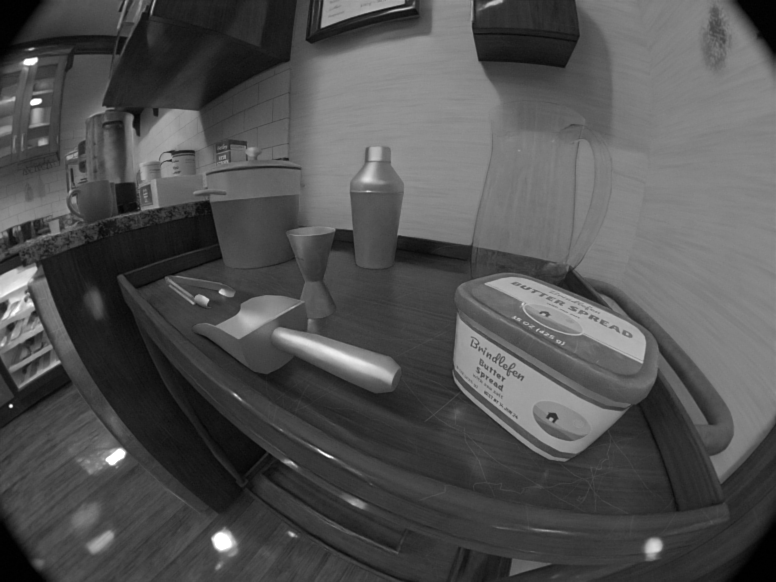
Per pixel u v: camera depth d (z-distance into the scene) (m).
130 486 0.433
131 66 0.244
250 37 0.339
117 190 0.517
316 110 0.506
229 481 0.541
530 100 0.329
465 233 0.480
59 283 0.172
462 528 0.065
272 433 0.097
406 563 0.387
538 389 0.099
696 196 0.159
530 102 0.330
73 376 0.202
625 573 0.078
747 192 0.071
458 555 0.383
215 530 0.436
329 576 0.392
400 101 0.426
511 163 0.391
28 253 0.114
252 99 0.556
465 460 0.108
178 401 0.347
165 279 0.297
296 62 0.469
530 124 0.348
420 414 0.138
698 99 0.105
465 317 0.139
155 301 0.243
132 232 0.285
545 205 0.392
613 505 0.065
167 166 0.909
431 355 0.193
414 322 0.241
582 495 0.077
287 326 0.169
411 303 0.280
